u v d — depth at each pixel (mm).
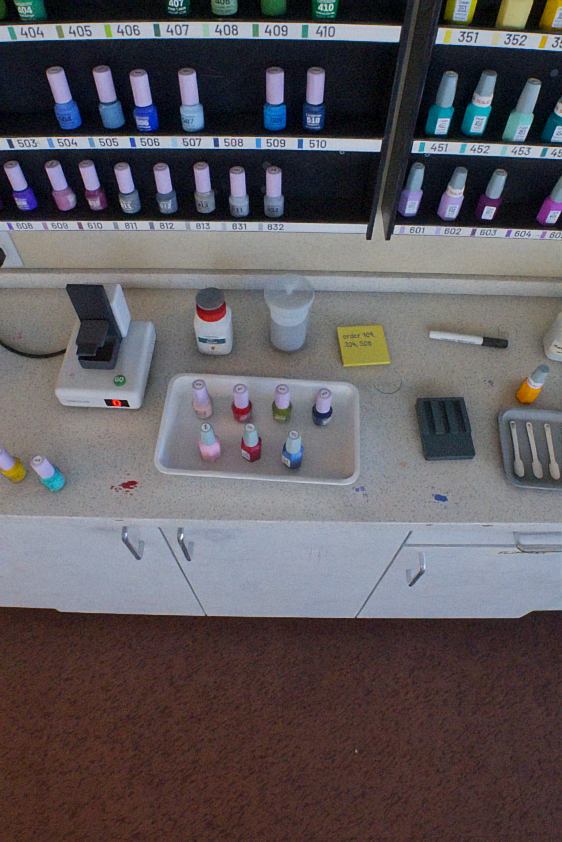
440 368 910
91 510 779
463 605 1340
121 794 1346
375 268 964
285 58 657
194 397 813
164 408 824
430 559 1007
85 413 859
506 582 1150
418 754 1399
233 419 853
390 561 1021
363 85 685
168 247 928
